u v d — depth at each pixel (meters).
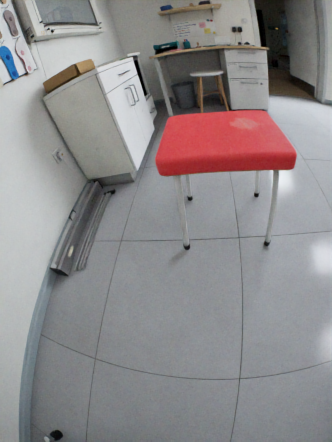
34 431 0.296
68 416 0.407
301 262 0.679
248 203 0.941
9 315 0.556
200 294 0.719
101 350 0.631
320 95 1.684
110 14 1.185
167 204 1.060
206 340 0.597
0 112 0.509
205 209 0.979
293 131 1.305
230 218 0.910
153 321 0.686
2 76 0.431
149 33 1.459
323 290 0.570
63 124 0.897
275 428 0.282
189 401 0.450
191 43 1.548
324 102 1.700
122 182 1.270
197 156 0.473
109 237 1.005
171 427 0.381
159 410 0.438
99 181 1.279
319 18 0.755
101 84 0.718
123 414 0.432
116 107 0.872
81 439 0.324
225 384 0.469
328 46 1.005
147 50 1.660
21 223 0.722
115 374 0.556
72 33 0.738
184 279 0.774
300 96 1.914
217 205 0.978
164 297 0.742
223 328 0.612
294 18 1.201
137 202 1.124
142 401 0.470
